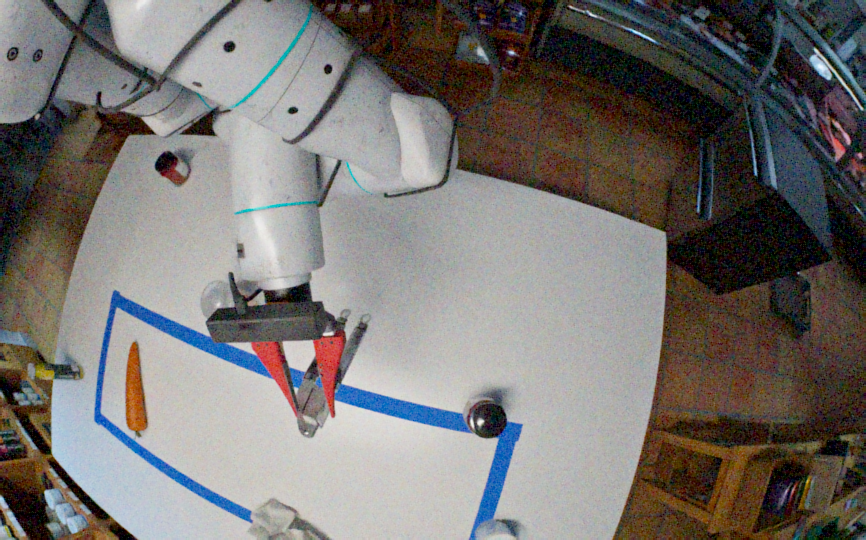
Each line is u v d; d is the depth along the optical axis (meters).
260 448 0.602
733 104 1.250
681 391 1.353
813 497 0.541
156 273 0.679
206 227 0.711
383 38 1.618
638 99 1.772
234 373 0.637
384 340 0.668
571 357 0.670
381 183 0.338
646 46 1.228
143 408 0.586
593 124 1.686
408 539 0.570
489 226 0.729
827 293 1.532
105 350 0.621
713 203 1.067
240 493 0.572
